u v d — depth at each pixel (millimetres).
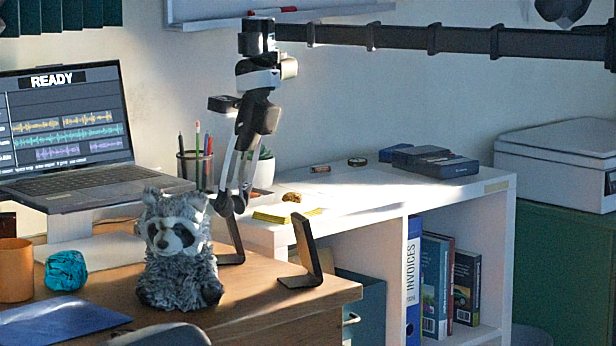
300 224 2446
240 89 2496
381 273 3085
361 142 3487
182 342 1680
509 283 3314
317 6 3294
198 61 3084
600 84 4177
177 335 1678
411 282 3113
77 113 2753
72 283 2425
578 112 4118
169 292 2332
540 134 3766
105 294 2425
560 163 3623
